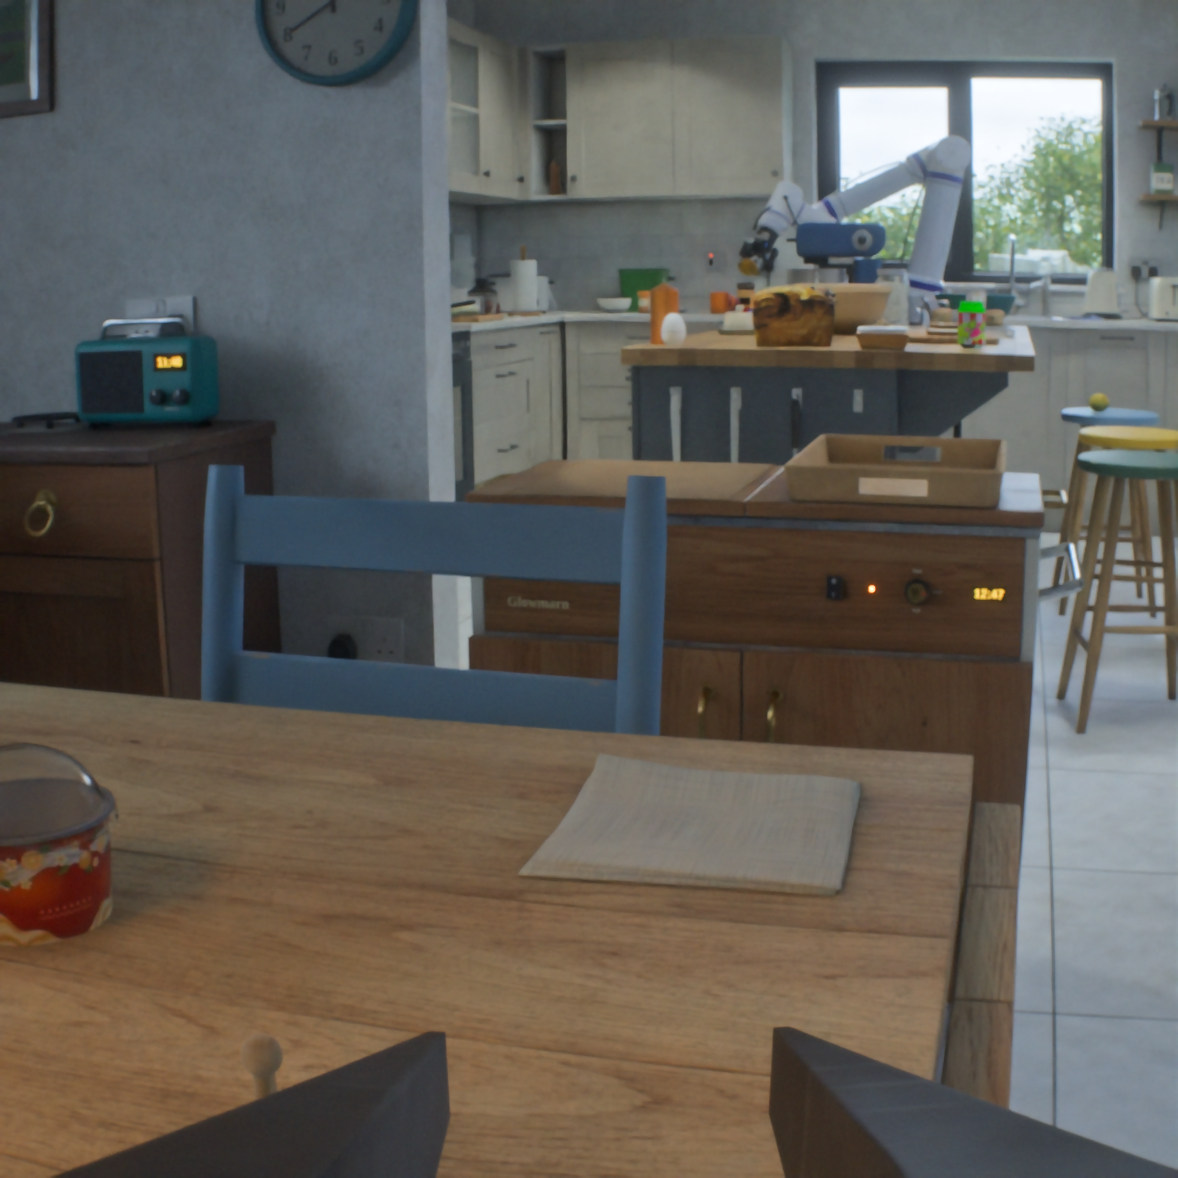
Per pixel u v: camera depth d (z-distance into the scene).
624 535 1.188
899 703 1.985
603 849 0.836
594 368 6.701
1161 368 6.029
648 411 3.545
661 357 3.491
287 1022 0.645
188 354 2.476
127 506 2.286
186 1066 0.603
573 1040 0.631
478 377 5.714
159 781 0.968
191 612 2.403
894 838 0.856
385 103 2.487
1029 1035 2.108
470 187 6.287
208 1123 0.105
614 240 7.164
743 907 0.767
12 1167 0.519
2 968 0.688
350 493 2.641
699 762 1.002
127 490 2.281
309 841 0.865
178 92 2.587
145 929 0.739
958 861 0.818
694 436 3.526
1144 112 6.381
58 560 2.342
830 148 6.924
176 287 2.659
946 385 3.422
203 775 0.981
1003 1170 0.093
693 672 2.055
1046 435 6.224
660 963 0.704
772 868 0.803
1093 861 2.754
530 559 1.218
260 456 2.609
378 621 2.663
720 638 2.057
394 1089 0.117
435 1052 0.133
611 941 0.730
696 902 0.775
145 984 0.679
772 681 2.027
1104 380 6.112
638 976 0.691
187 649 2.394
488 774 0.983
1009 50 6.494
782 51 6.474
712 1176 0.525
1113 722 3.627
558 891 0.792
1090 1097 1.922
